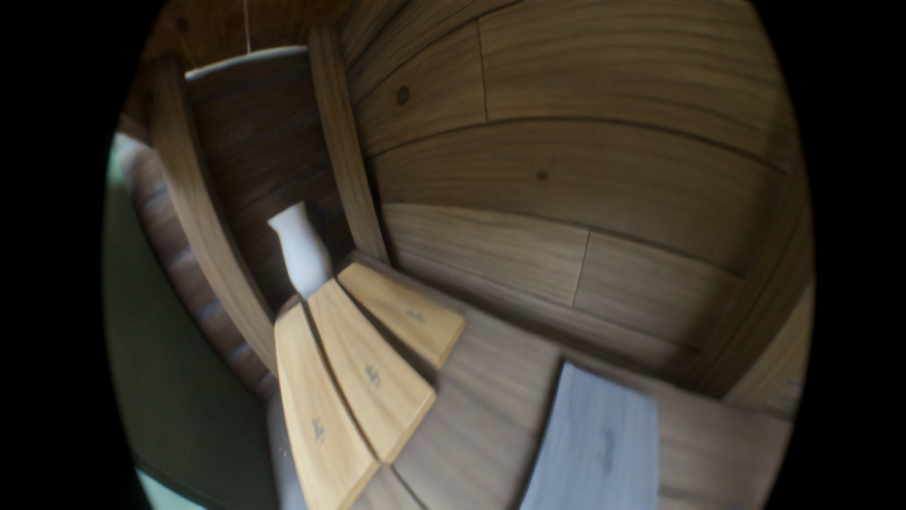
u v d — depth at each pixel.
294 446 0.140
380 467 0.150
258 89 0.263
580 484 0.098
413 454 0.162
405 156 0.469
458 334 0.274
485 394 0.205
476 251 0.459
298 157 0.421
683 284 0.176
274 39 0.218
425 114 0.370
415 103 0.371
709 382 0.105
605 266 0.271
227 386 0.242
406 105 0.388
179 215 0.122
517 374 0.216
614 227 0.237
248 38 0.159
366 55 0.380
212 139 0.193
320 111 0.397
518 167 0.306
